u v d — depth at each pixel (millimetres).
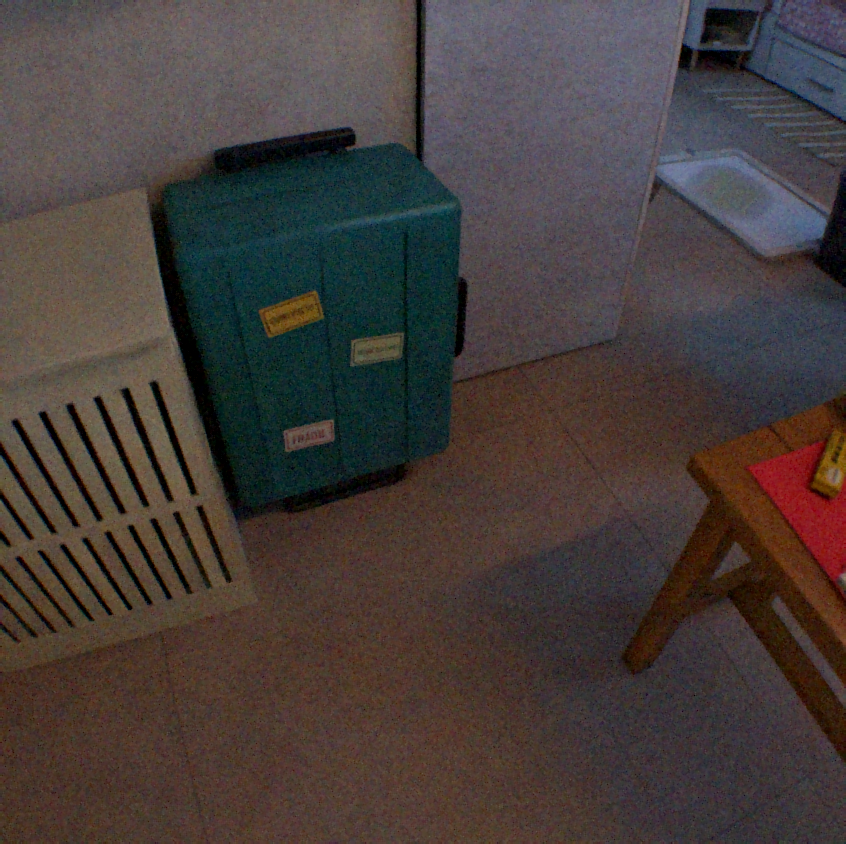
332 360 909
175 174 888
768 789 811
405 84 924
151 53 762
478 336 1313
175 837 775
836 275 1693
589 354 1456
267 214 791
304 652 975
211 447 1023
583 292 1340
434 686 940
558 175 1115
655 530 1131
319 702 920
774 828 771
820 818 773
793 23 2695
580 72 988
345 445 1031
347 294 849
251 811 807
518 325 1334
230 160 863
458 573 1075
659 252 1761
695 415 1328
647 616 866
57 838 757
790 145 2394
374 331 906
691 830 781
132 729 877
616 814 804
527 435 1287
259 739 879
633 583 1059
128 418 697
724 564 1080
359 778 844
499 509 1164
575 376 1405
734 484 631
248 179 864
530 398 1357
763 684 925
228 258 751
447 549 1107
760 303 1610
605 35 955
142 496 886
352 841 784
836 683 916
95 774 826
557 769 852
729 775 831
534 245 1205
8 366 595
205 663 956
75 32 705
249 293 789
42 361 600
